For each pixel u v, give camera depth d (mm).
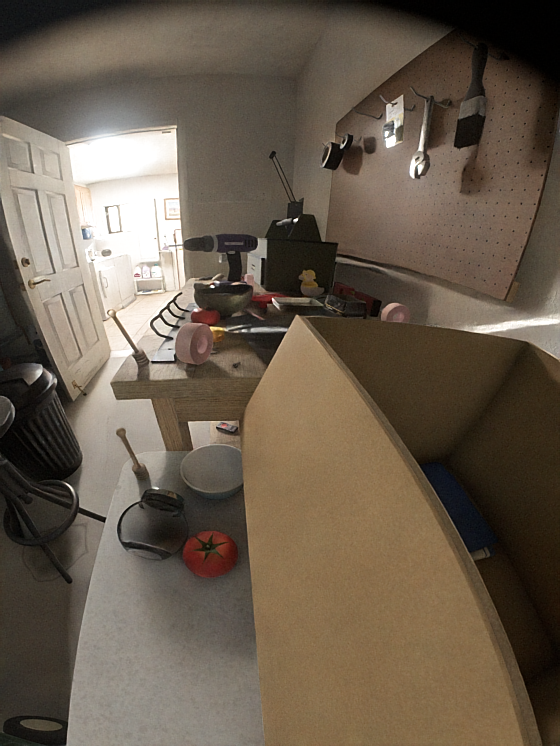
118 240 3970
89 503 1130
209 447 377
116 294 3518
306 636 102
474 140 193
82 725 132
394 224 536
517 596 218
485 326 383
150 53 517
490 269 319
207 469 391
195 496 364
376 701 56
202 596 256
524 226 230
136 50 475
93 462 1332
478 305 388
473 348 250
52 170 1023
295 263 797
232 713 158
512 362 263
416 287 555
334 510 118
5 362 1967
